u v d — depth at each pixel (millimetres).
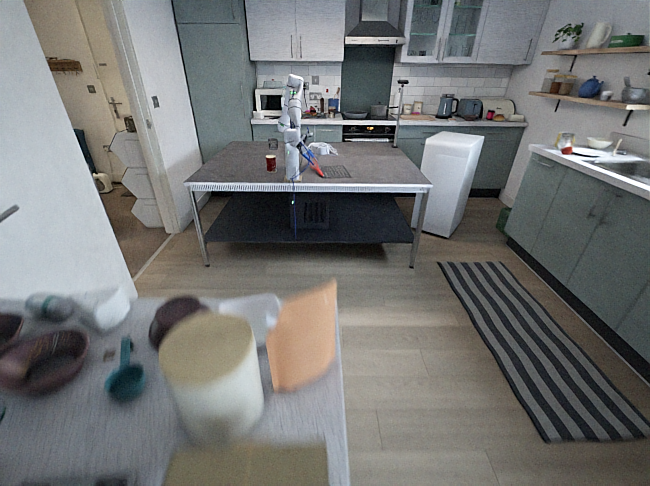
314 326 513
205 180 2109
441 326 1917
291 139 1954
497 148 3399
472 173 2847
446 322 1947
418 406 1465
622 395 1511
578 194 1933
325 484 343
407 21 2997
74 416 508
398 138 3344
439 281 2316
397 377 1601
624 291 1636
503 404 1477
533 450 1300
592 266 1831
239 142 3126
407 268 2459
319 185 2053
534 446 1314
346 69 3487
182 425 498
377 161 2565
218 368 403
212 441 457
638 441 1333
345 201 3059
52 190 1321
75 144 1561
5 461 449
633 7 2143
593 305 1823
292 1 2909
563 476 1218
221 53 2912
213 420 430
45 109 1346
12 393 541
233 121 3230
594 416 1423
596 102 2208
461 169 2516
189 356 419
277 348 501
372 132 3303
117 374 550
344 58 3431
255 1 2907
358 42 2961
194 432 451
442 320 1962
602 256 1766
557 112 2840
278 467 356
